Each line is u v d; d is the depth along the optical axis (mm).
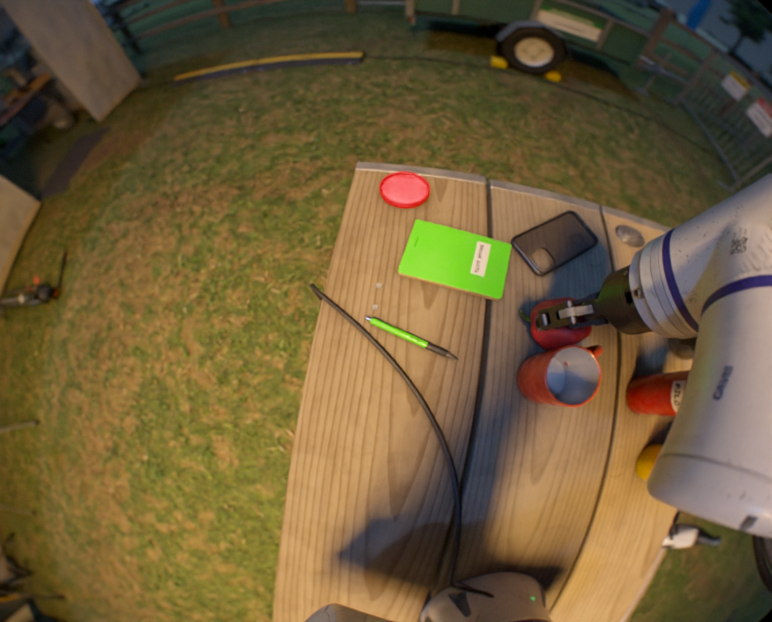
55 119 1758
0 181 1044
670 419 349
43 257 1391
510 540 318
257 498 987
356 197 480
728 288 90
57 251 1390
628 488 323
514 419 373
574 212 451
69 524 876
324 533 335
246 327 1188
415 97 1587
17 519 805
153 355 1166
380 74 1695
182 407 1098
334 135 1486
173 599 781
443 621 236
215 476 1013
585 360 327
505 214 463
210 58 2005
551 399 305
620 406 366
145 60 2358
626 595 240
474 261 427
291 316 1195
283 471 1021
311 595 298
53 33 676
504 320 413
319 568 316
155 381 1118
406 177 479
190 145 1550
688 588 557
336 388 395
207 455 1029
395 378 397
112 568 801
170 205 1403
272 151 1471
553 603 270
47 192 1609
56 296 1288
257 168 1437
